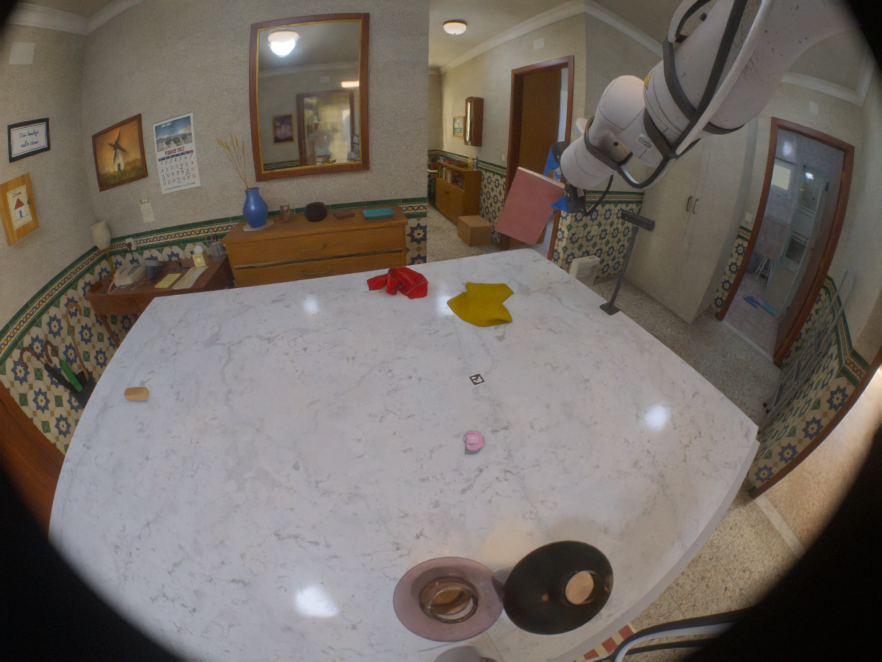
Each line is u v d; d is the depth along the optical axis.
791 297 1.264
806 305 0.756
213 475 0.311
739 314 1.750
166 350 0.584
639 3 1.044
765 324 1.476
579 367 0.646
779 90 0.729
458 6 1.778
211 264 1.200
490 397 0.584
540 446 0.451
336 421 0.508
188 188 1.122
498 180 3.157
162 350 0.578
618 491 0.313
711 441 0.320
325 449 0.440
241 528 0.232
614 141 0.275
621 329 0.770
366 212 1.354
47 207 0.434
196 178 1.116
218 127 1.065
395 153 1.415
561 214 2.185
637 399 0.512
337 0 0.974
